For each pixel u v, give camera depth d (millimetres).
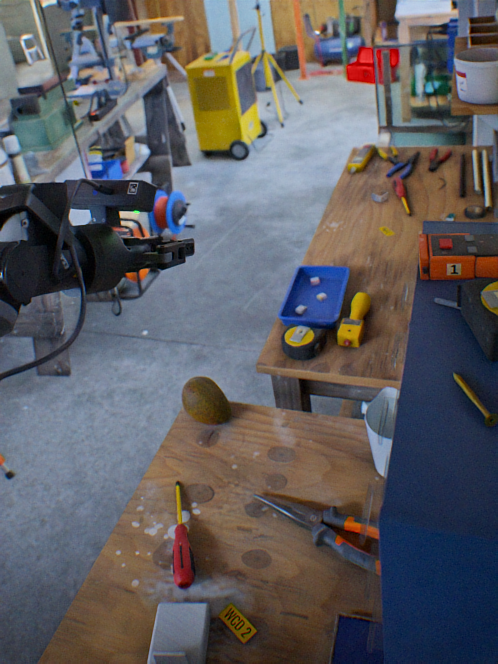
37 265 529
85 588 786
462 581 381
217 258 3266
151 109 4067
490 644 403
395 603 415
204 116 4527
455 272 605
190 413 1006
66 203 586
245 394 2287
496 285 527
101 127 2977
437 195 1694
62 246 574
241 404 1067
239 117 4437
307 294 1343
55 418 2309
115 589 780
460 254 602
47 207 563
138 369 2512
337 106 5448
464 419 445
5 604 1634
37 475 2058
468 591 384
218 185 4183
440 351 517
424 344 529
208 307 2855
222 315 2779
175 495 908
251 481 912
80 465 2076
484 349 499
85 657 702
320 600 729
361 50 6233
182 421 1049
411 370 502
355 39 6601
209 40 7558
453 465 410
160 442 2125
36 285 525
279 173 4219
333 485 883
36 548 1791
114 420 2257
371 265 1417
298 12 6214
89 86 3618
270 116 5463
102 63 3369
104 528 1828
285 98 5932
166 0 7486
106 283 619
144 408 2295
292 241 3315
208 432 1017
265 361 1163
